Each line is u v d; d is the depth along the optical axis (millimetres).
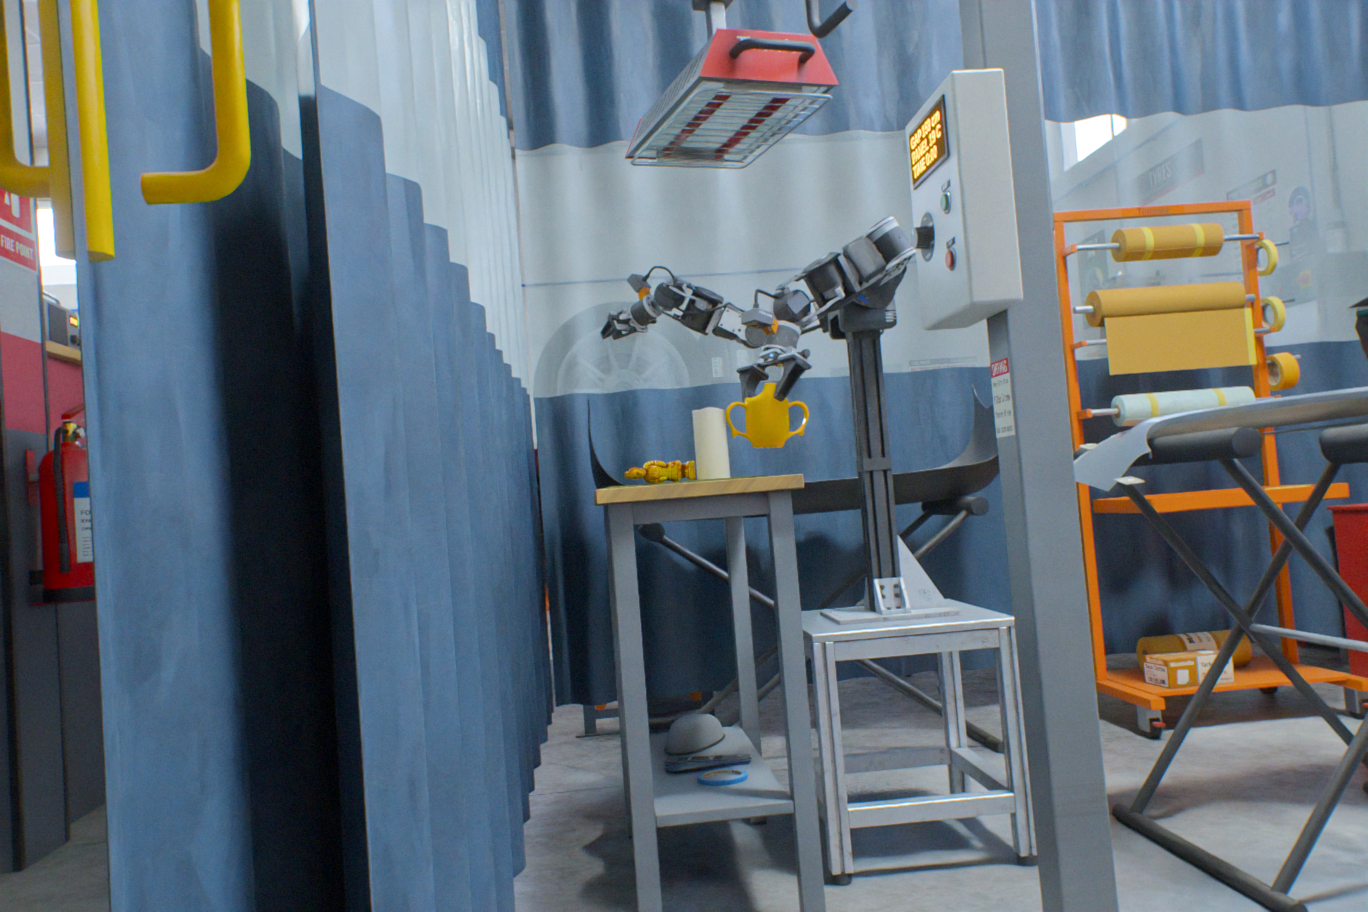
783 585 1940
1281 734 3044
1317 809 1884
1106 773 2774
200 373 730
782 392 1933
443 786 1175
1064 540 1565
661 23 3659
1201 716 3325
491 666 1612
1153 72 3766
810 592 3572
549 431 3572
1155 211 3469
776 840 2431
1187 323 3372
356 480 937
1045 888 1593
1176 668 3165
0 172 617
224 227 875
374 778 924
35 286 2966
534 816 2779
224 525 746
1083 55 3762
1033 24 1600
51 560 2784
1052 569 1561
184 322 720
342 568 816
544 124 3579
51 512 2787
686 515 1941
